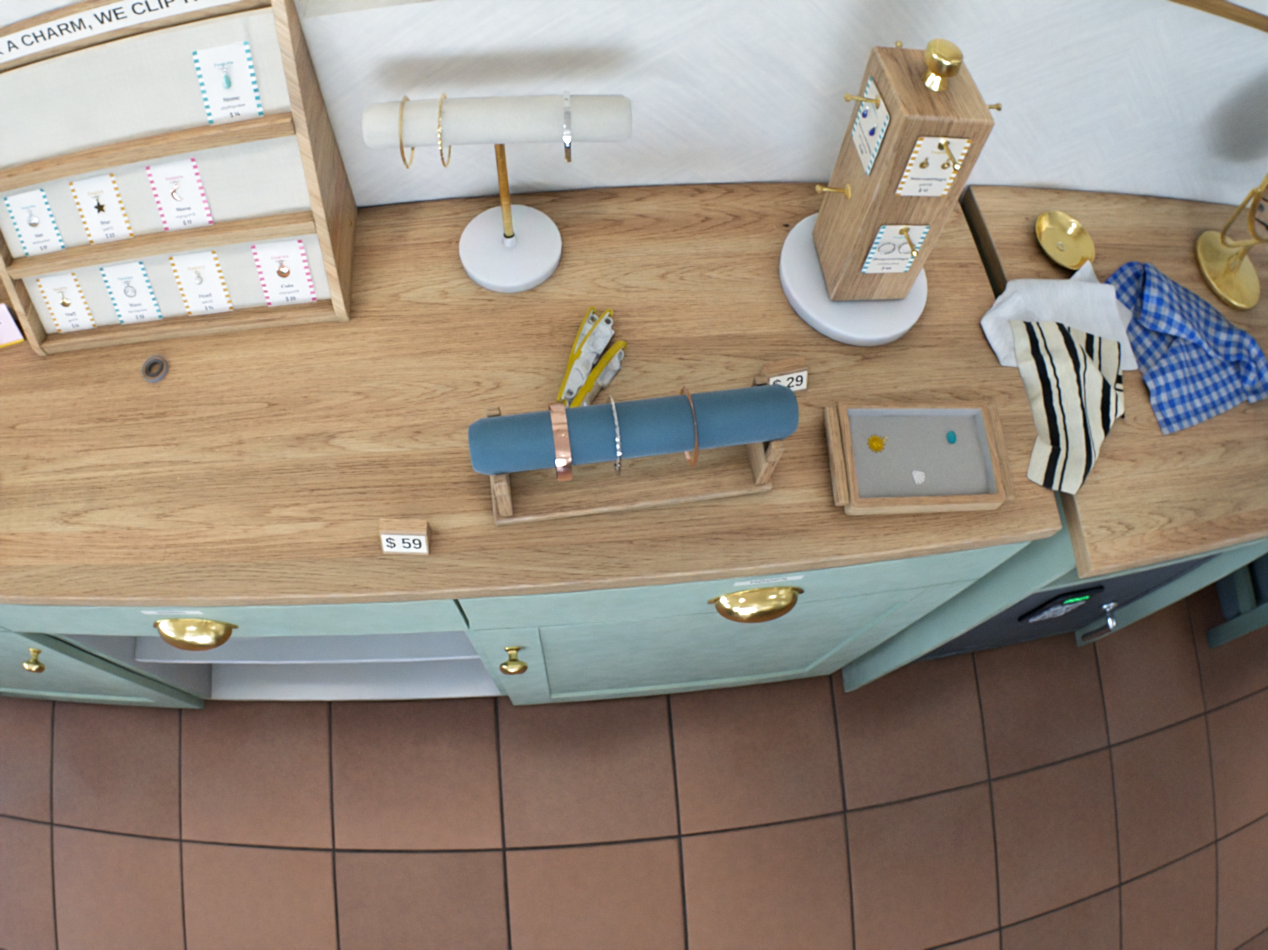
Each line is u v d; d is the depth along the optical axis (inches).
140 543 31.48
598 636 40.51
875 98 25.62
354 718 63.14
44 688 56.59
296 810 60.05
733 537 30.68
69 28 25.86
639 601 33.30
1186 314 33.09
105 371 34.96
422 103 28.75
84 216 31.39
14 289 32.68
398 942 55.46
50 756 61.71
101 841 58.61
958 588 37.40
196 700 59.14
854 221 29.63
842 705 61.71
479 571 30.58
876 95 25.57
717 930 54.88
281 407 33.75
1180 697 58.51
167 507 32.10
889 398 32.75
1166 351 32.79
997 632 53.24
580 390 32.68
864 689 62.10
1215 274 34.35
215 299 34.84
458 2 28.09
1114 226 36.35
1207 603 61.88
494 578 30.45
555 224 36.96
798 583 32.85
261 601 30.84
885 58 25.02
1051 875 53.62
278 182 31.27
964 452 31.25
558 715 62.75
